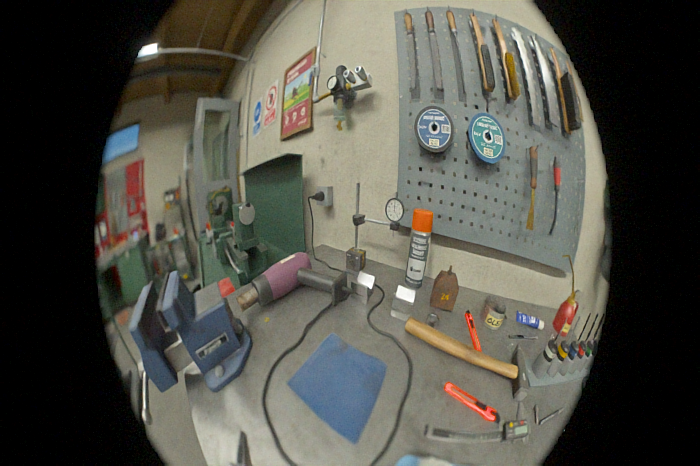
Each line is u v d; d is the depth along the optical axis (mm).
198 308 141
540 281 226
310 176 707
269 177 782
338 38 441
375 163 520
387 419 145
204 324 138
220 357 158
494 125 229
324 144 621
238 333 224
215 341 152
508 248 292
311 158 679
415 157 412
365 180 557
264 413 126
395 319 328
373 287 410
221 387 127
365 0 309
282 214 767
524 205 236
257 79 853
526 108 151
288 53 611
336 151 596
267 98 782
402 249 535
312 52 502
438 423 122
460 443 82
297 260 409
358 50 422
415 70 299
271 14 604
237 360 176
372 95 456
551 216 166
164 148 916
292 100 648
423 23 259
